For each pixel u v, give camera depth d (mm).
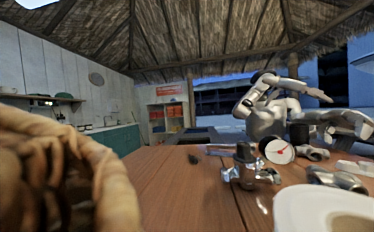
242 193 186
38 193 78
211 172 255
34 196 75
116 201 56
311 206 105
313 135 473
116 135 1853
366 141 1365
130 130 2212
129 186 72
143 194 201
